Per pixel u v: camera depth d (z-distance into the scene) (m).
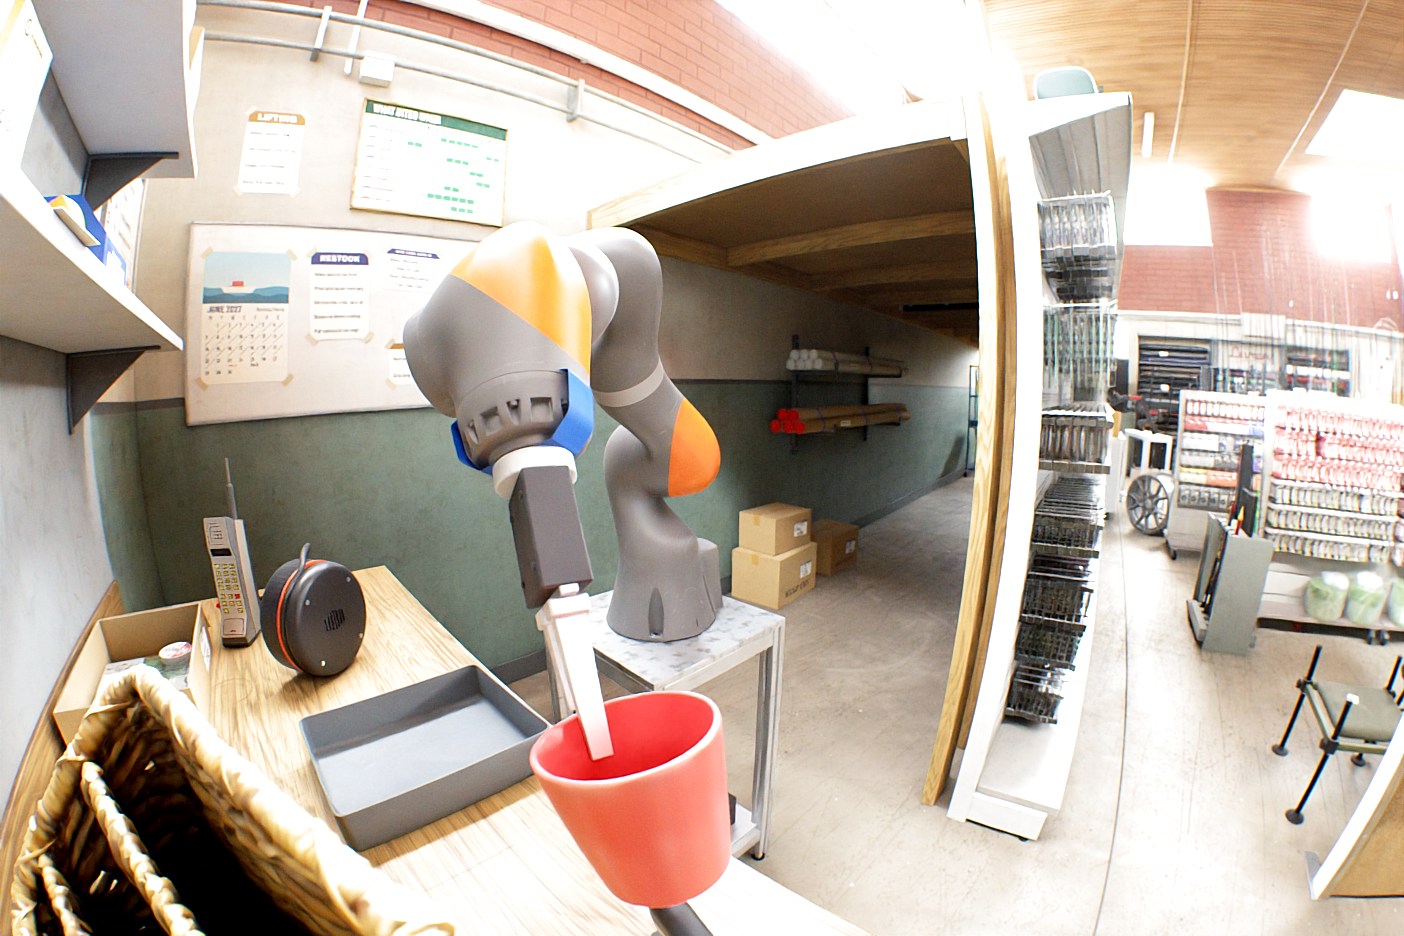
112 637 0.510
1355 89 1.640
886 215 2.149
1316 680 1.266
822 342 3.818
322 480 1.509
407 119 1.535
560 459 0.349
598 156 2.207
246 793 0.150
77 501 0.523
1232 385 5.436
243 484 1.302
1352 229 3.505
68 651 0.382
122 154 0.493
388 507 1.696
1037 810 1.107
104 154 0.462
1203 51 2.631
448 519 1.878
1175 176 5.356
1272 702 1.287
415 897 0.130
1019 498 1.137
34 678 0.264
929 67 4.430
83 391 0.526
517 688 2.078
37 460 0.375
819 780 1.532
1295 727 1.081
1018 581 1.148
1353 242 3.546
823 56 3.765
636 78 2.240
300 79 1.210
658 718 0.303
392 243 1.593
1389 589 1.280
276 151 1.221
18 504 0.307
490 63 1.732
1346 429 1.468
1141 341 6.587
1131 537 3.839
